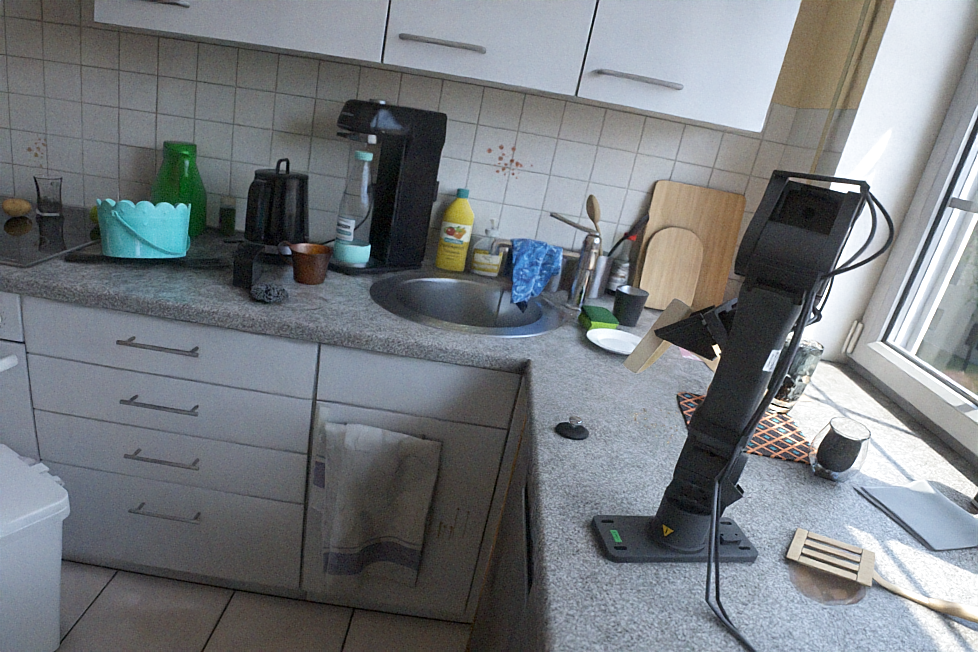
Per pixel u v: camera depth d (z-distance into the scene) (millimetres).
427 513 1309
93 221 1505
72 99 1573
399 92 1573
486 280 1652
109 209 1233
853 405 1255
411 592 1460
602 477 840
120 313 1184
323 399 1255
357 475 1251
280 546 1409
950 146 1250
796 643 599
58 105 1578
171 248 1309
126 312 1183
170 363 1226
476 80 1338
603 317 1399
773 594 665
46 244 1327
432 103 1582
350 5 1204
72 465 1332
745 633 603
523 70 1252
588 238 1478
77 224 1509
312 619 1505
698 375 1266
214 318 1166
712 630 600
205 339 1205
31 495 1128
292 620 1490
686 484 719
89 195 1675
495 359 1196
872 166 1333
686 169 1644
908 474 996
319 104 1583
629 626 589
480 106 1586
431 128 1478
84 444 1305
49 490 1152
